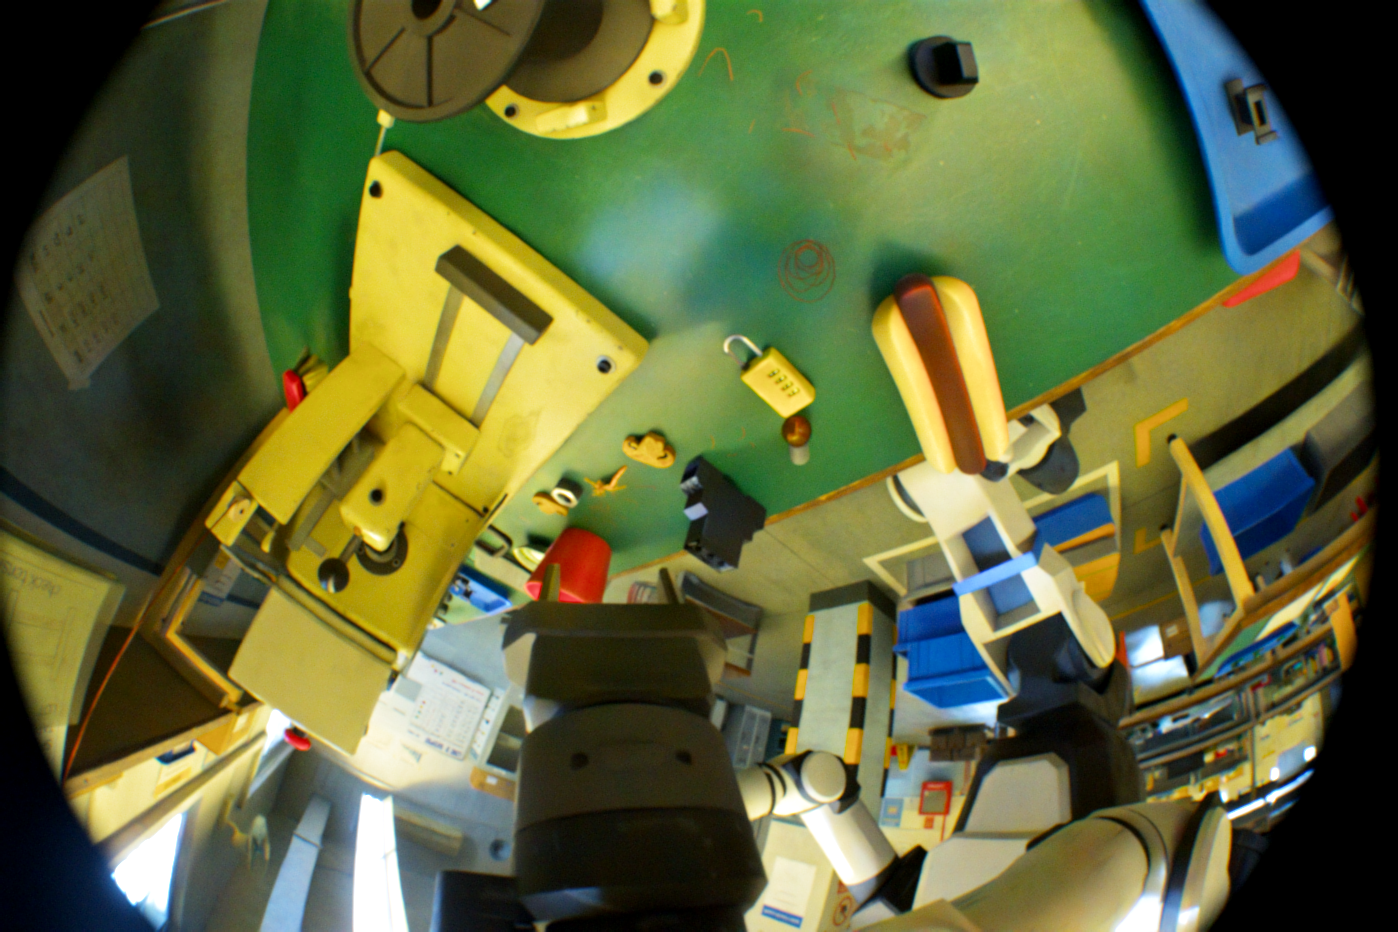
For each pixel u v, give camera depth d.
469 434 0.344
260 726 1.051
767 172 0.176
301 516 0.348
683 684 0.161
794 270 0.215
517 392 0.316
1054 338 0.181
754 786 0.414
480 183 0.210
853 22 0.102
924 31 0.093
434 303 0.263
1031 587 0.367
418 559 0.435
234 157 0.166
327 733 0.273
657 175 0.191
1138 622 1.530
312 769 2.054
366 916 0.754
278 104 0.141
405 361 0.323
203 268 0.218
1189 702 0.913
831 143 0.155
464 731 3.257
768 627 2.603
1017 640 0.414
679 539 0.478
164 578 0.295
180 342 0.234
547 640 0.173
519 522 0.572
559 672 0.156
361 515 0.258
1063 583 0.346
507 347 0.270
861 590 1.826
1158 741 2.516
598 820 0.085
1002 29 0.073
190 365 0.271
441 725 3.137
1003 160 0.126
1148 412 0.730
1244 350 0.378
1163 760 0.996
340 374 0.284
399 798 2.486
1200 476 0.573
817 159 0.164
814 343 0.248
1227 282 0.078
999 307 0.185
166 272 0.161
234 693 0.367
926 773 6.062
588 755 0.106
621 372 0.274
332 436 0.266
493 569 0.763
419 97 0.088
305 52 0.110
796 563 1.884
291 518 0.338
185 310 0.220
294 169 0.197
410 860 2.173
